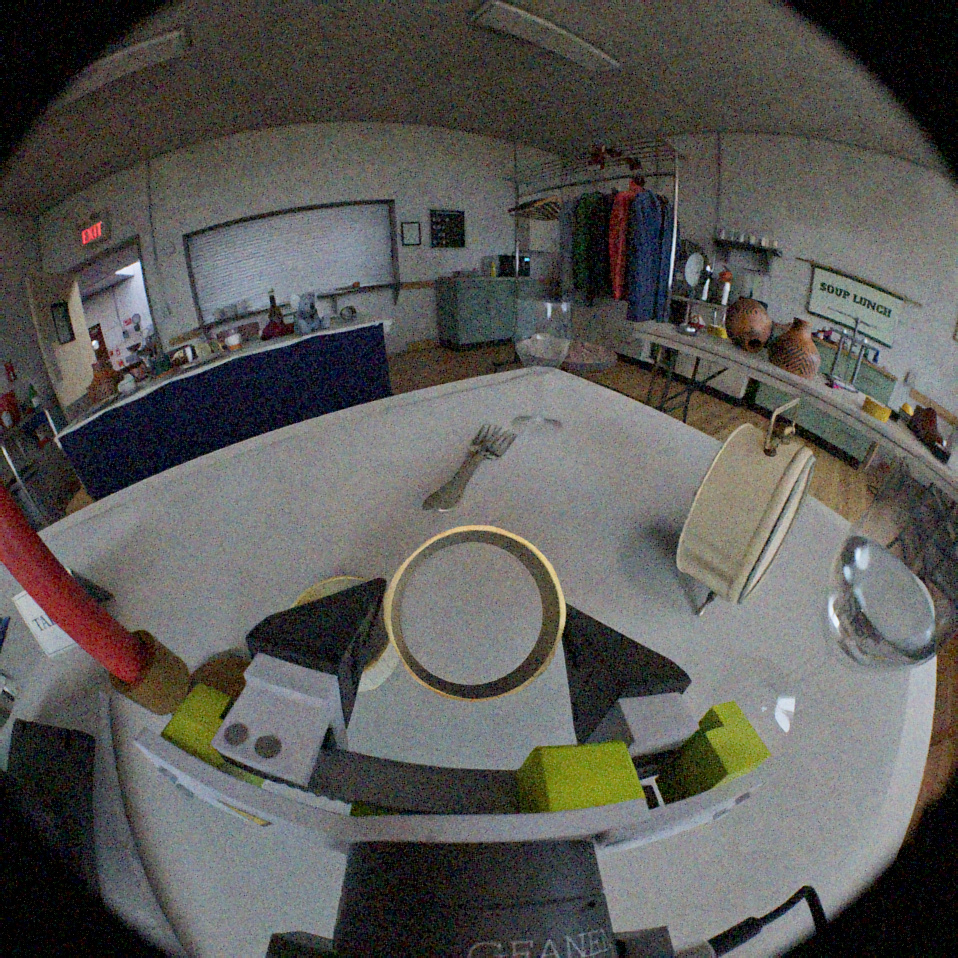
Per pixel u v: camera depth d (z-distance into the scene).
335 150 2.121
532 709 0.137
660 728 0.059
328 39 0.675
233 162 1.653
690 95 1.093
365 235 3.027
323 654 0.066
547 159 3.205
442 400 0.448
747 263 2.110
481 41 0.928
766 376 0.853
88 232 1.016
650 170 2.406
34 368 1.029
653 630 0.167
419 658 0.163
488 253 3.706
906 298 0.785
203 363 1.040
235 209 1.978
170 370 1.079
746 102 0.834
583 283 1.743
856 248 1.042
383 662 0.144
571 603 0.190
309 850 0.069
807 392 0.725
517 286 2.489
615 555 0.220
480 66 1.259
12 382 0.751
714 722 0.060
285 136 1.758
